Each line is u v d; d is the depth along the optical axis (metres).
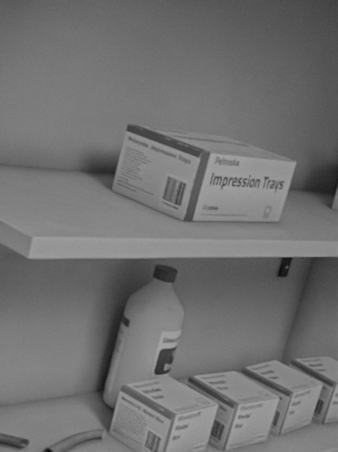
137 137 1.158
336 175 1.727
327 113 1.634
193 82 1.364
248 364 1.752
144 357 1.378
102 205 1.090
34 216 0.952
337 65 1.602
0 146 1.161
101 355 1.444
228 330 1.664
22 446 1.224
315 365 1.622
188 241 1.040
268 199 1.246
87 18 1.183
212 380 1.421
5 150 1.169
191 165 1.109
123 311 1.442
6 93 1.138
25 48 1.133
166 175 1.133
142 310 1.364
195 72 1.360
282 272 1.702
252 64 1.443
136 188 1.164
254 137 1.513
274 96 1.511
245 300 1.667
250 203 1.217
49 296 1.317
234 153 1.161
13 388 1.334
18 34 1.119
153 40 1.278
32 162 1.206
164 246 1.014
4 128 1.155
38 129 1.193
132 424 1.301
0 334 1.278
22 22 1.117
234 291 1.633
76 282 1.345
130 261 1.411
